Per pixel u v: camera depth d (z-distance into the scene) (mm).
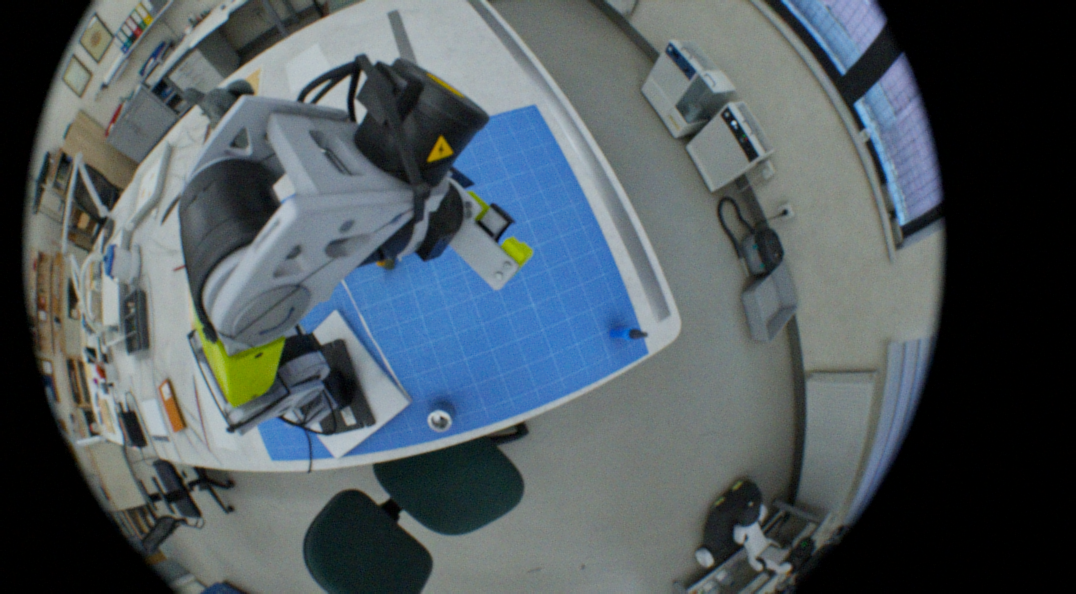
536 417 1133
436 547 941
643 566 803
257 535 843
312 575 253
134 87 1015
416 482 697
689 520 880
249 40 1784
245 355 102
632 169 1407
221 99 464
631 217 559
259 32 1781
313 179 88
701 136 1264
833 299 735
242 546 762
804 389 924
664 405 1110
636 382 1150
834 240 703
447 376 492
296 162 90
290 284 87
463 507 672
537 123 613
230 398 112
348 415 452
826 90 470
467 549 939
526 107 625
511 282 531
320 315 522
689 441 1043
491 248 221
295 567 787
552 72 1580
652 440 1067
